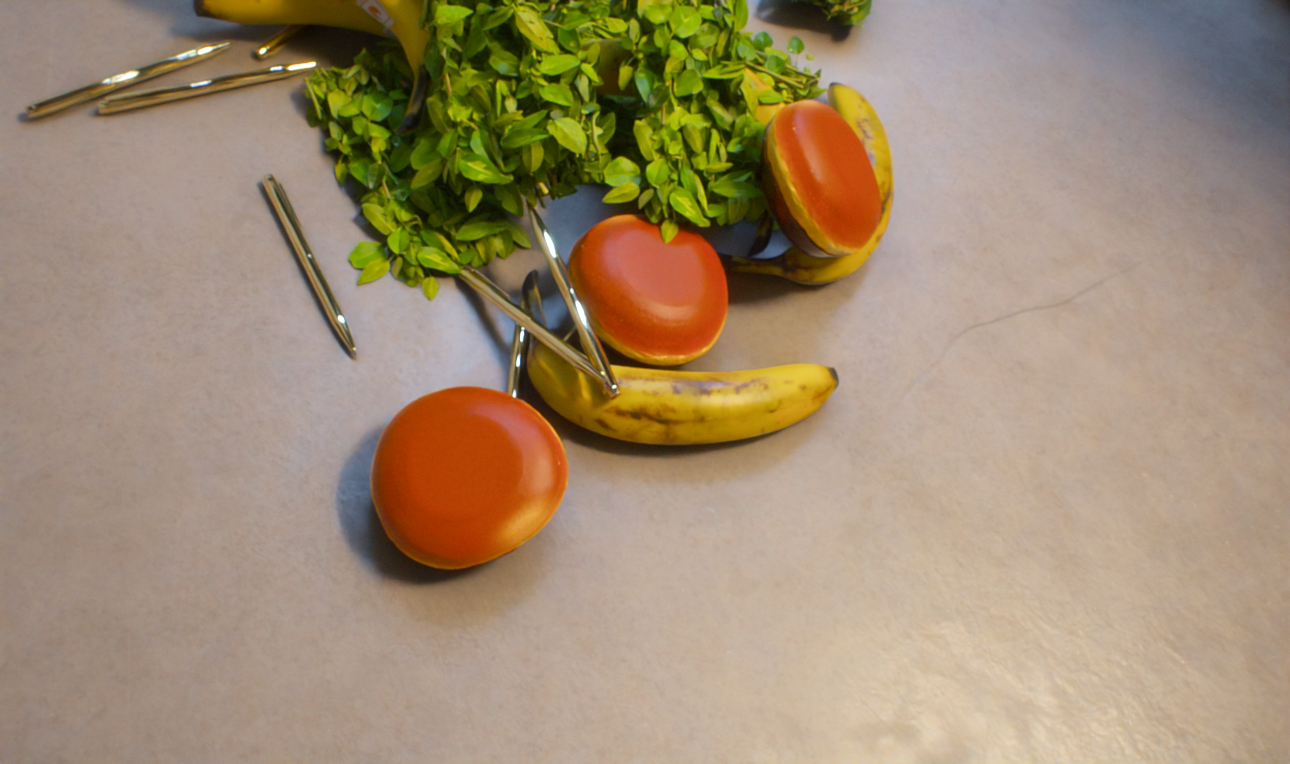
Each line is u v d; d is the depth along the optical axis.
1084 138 0.810
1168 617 0.609
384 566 0.535
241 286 0.601
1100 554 0.622
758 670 0.545
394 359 0.596
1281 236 0.797
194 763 0.472
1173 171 0.811
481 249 0.637
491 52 0.618
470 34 0.617
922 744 0.542
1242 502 0.662
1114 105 0.838
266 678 0.496
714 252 0.630
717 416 0.580
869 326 0.675
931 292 0.700
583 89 0.617
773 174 0.599
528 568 0.549
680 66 0.623
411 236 0.629
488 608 0.534
